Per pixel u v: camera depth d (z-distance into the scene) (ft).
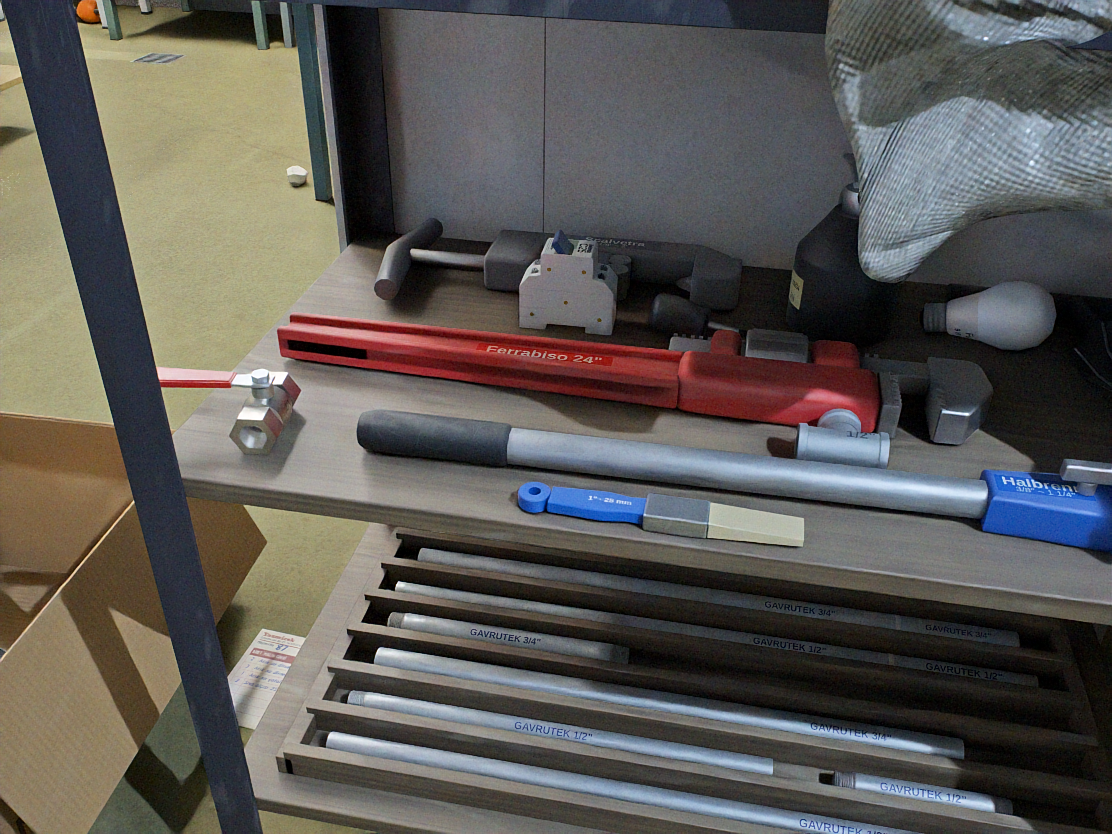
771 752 3.049
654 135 3.237
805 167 3.199
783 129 3.150
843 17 1.472
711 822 2.773
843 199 2.787
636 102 3.192
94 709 3.194
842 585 2.107
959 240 3.229
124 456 2.281
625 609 3.545
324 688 3.185
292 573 4.565
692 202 3.331
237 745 2.782
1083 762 3.048
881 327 2.864
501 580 3.585
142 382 2.155
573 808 2.828
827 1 1.508
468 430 2.314
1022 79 1.555
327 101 3.386
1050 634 3.454
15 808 2.860
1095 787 2.890
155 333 6.444
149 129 9.970
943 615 3.507
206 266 7.306
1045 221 3.147
